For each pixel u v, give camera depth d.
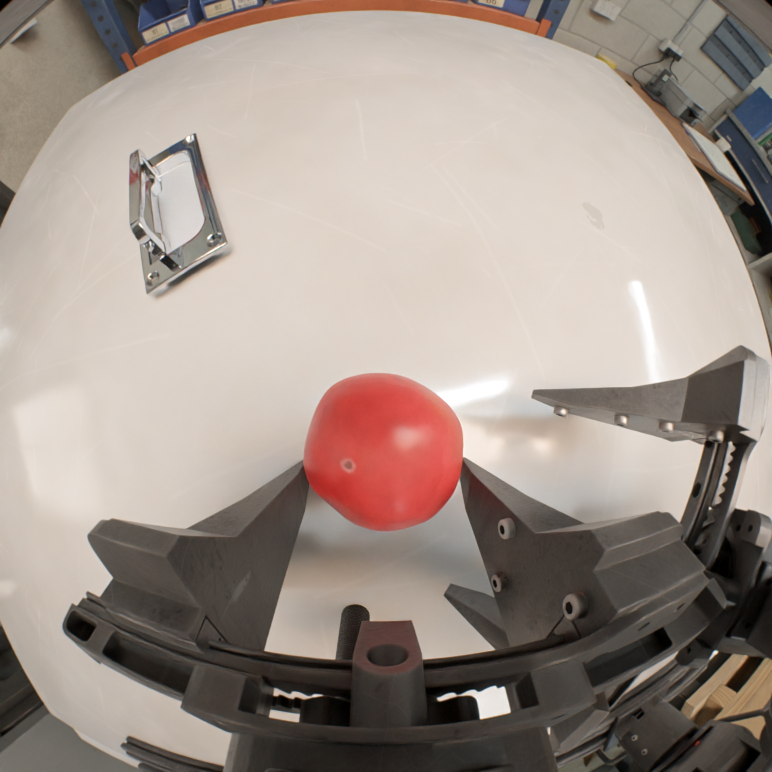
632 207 0.196
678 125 0.568
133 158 0.123
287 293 0.162
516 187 0.184
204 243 0.148
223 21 0.285
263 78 0.191
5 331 0.141
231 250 0.164
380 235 0.170
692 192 0.220
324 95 0.189
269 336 0.159
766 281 0.854
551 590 0.057
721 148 0.585
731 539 0.055
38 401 0.140
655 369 0.174
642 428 0.097
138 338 0.153
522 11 0.327
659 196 0.205
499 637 0.084
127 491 0.141
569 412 0.108
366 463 0.091
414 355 0.162
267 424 0.153
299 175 0.174
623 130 0.221
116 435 0.145
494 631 0.086
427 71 0.203
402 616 0.144
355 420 0.093
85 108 0.185
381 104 0.189
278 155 0.176
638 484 0.162
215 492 0.146
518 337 0.168
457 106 0.195
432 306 0.166
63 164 0.168
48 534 0.127
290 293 0.162
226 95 0.186
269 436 0.152
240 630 0.061
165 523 0.141
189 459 0.147
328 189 0.173
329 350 0.160
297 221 0.169
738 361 0.056
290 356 0.158
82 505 0.135
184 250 0.147
